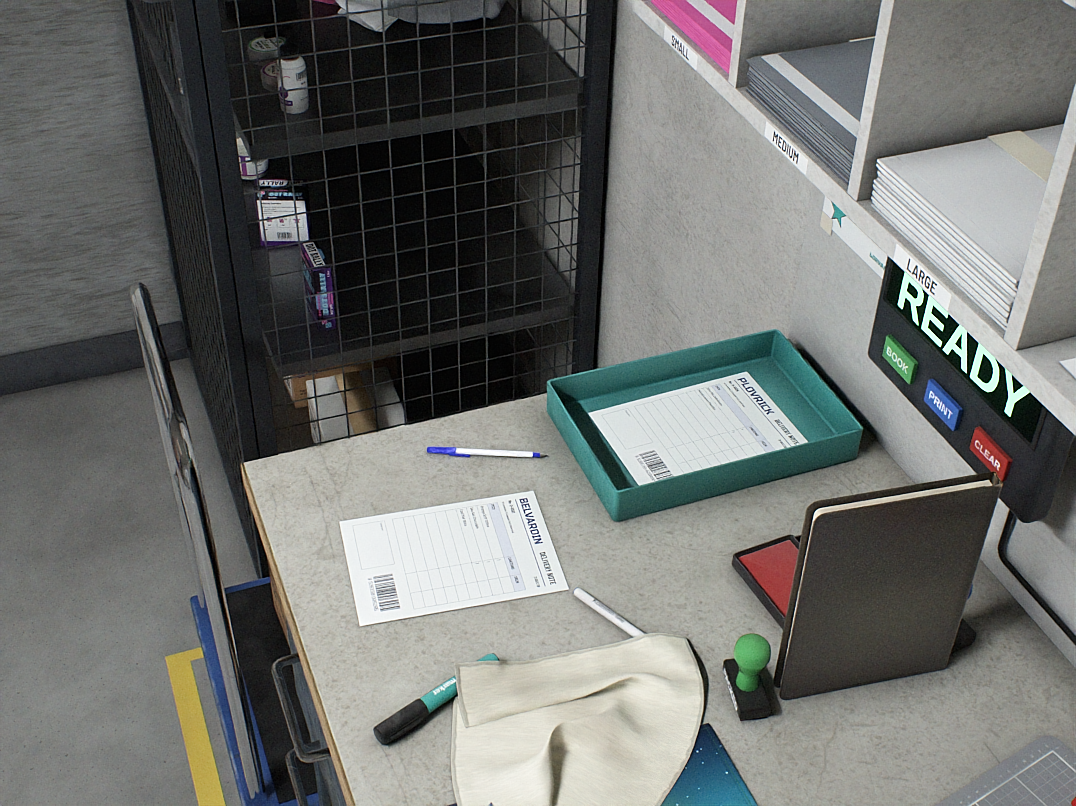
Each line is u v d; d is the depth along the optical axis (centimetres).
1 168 271.5
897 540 117.9
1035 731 126.3
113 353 305.1
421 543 142.8
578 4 219.6
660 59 195.4
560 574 139.9
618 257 226.7
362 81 215.7
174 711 236.5
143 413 297.7
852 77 114.9
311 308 233.2
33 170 274.2
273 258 248.4
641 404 160.8
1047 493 122.1
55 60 262.9
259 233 249.9
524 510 147.0
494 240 254.9
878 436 157.2
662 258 209.8
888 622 124.8
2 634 248.8
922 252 100.2
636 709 126.9
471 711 125.4
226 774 226.9
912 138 104.0
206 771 227.2
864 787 121.2
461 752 122.8
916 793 120.8
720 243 189.9
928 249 99.4
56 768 227.0
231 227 202.3
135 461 285.7
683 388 163.3
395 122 205.7
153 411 298.3
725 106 179.9
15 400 300.0
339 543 142.8
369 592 137.4
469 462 153.1
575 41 224.2
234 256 205.4
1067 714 127.9
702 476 146.8
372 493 148.8
